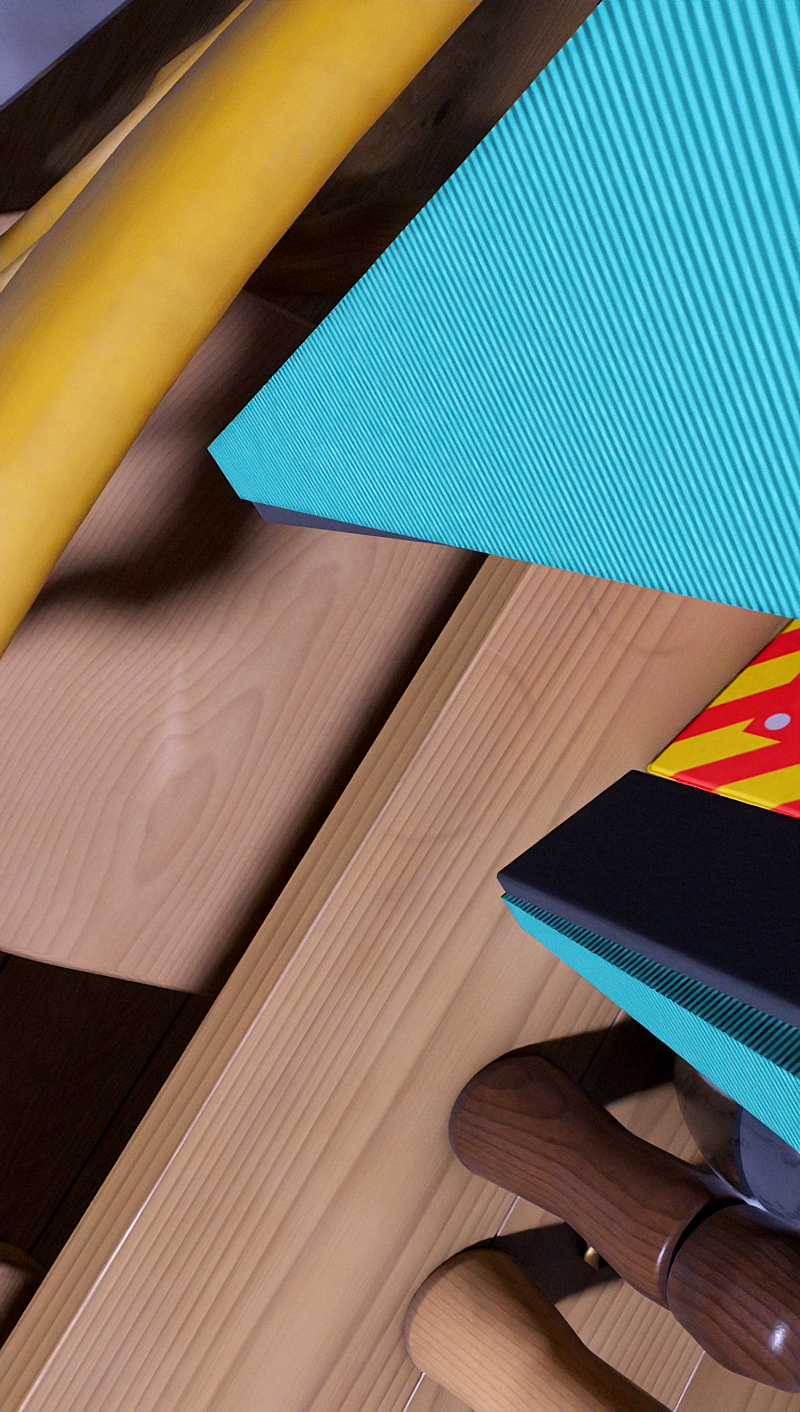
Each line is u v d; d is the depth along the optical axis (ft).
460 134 4.001
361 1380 1.574
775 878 0.231
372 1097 1.476
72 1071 4.110
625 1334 1.820
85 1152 4.212
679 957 0.224
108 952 2.362
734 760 1.502
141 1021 4.195
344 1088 1.451
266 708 2.426
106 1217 1.378
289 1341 1.499
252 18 0.731
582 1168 1.409
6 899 2.235
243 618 2.359
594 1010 1.636
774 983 0.210
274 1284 1.467
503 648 1.412
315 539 2.400
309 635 2.435
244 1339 1.463
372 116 0.668
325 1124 1.449
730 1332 1.229
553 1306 1.569
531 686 1.447
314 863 1.419
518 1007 1.564
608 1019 1.654
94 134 3.450
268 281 3.109
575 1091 1.517
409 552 2.501
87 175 1.292
